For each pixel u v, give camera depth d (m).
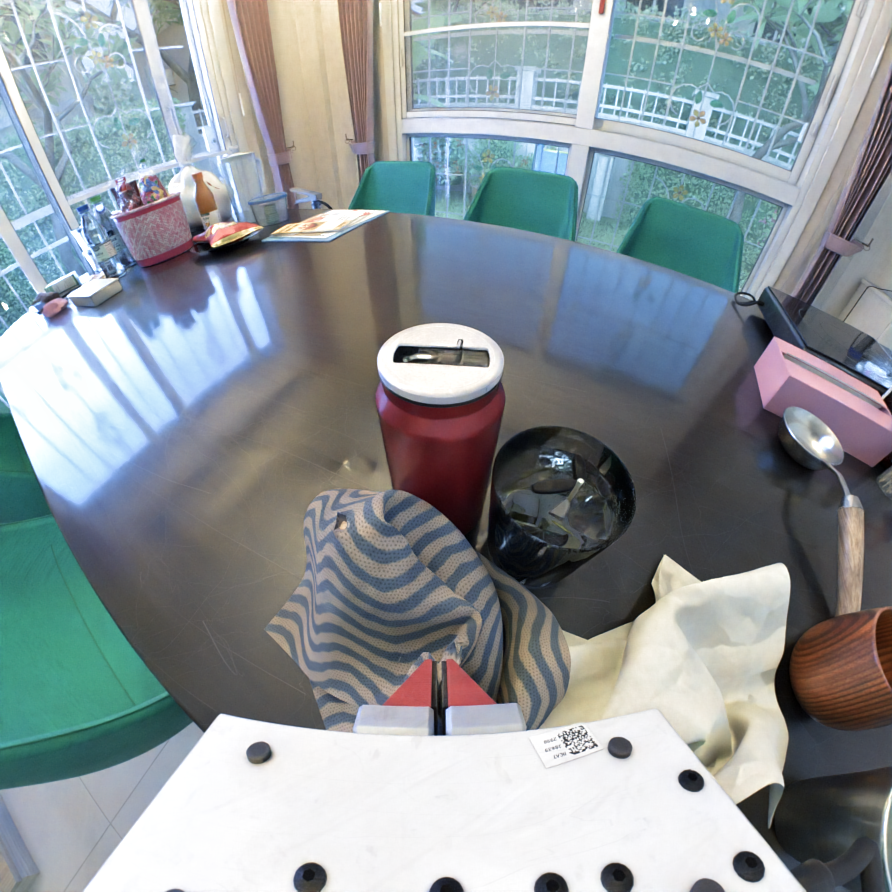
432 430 0.154
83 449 0.302
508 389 0.364
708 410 0.352
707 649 0.170
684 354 0.430
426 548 0.169
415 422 0.154
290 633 0.201
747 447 0.314
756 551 0.235
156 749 0.583
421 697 0.097
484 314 0.473
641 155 1.235
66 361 0.437
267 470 0.290
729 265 0.883
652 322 0.486
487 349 0.163
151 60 0.837
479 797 0.053
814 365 0.337
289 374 0.382
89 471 0.282
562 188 1.029
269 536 0.249
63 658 0.334
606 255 0.697
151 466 0.290
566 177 1.003
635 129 1.211
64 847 0.351
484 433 0.163
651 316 0.500
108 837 0.406
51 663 0.312
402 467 0.183
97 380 0.392
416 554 0.168
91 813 0.431
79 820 0.409
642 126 1.188
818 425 0.304
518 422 0.332
